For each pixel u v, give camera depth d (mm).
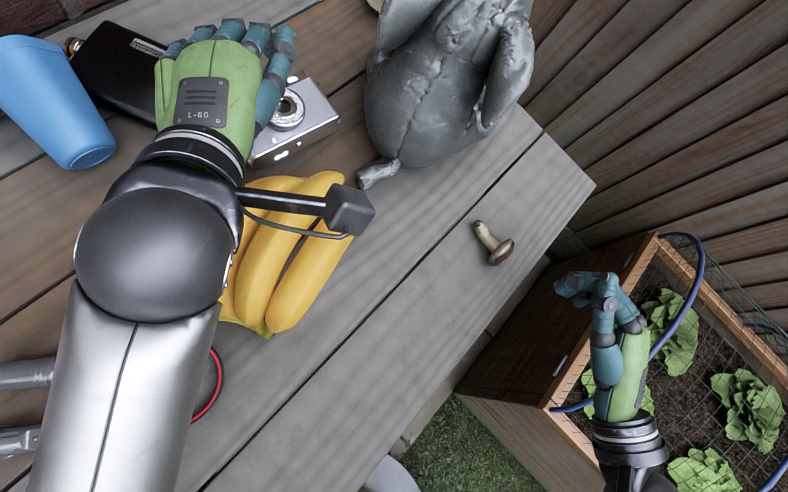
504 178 529
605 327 372
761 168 897
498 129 549
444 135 418
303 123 414
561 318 1116
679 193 1061
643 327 380
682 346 1007
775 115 817
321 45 504
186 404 206
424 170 497
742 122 861
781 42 746
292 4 509
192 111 265
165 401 193
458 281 469
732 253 1076
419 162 449
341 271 432
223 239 209
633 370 372
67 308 189
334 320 416
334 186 235
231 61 284
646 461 365
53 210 371
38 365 318
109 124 406
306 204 239
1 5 378
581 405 792
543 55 1069
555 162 562
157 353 189
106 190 388
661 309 1037
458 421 1277
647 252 1058
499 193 520
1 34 396
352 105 493
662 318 1037
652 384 1035
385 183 477
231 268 341
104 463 180
